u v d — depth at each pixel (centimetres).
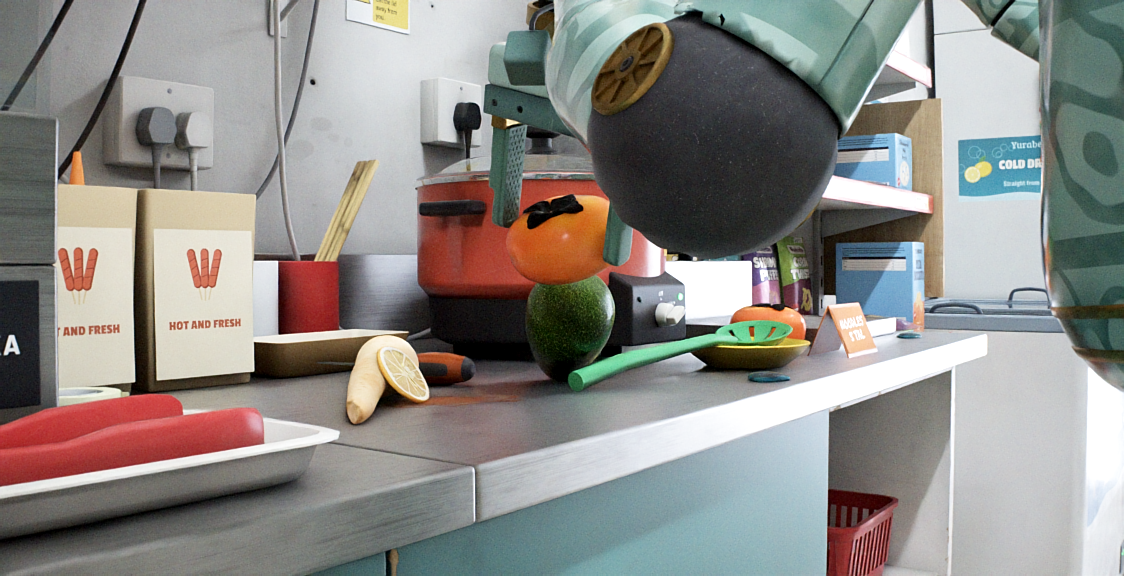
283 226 114.2
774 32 33.5
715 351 90.0
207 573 35.8
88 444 37.5
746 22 33.7
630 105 34.3
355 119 123.1
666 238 36.3
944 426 132.9
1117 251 47.7
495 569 52.3
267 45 112.2
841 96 34.6
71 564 31.6
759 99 33.1
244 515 38.1
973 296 311.6
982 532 213.4
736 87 33.1
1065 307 53.8
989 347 212.9
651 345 118.0
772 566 80.6
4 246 49.0
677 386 78.8
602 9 42.0
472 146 136.1
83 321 69.4
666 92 33.5
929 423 134.1
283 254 110.5
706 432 66.9
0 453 35.1
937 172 216.1
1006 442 210.6
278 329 102.2
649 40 35.5
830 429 142.5
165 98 97.9
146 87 96.1
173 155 98.7
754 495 77.7
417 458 49.9
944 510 132.8
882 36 35.0
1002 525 210.9
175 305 75.2
